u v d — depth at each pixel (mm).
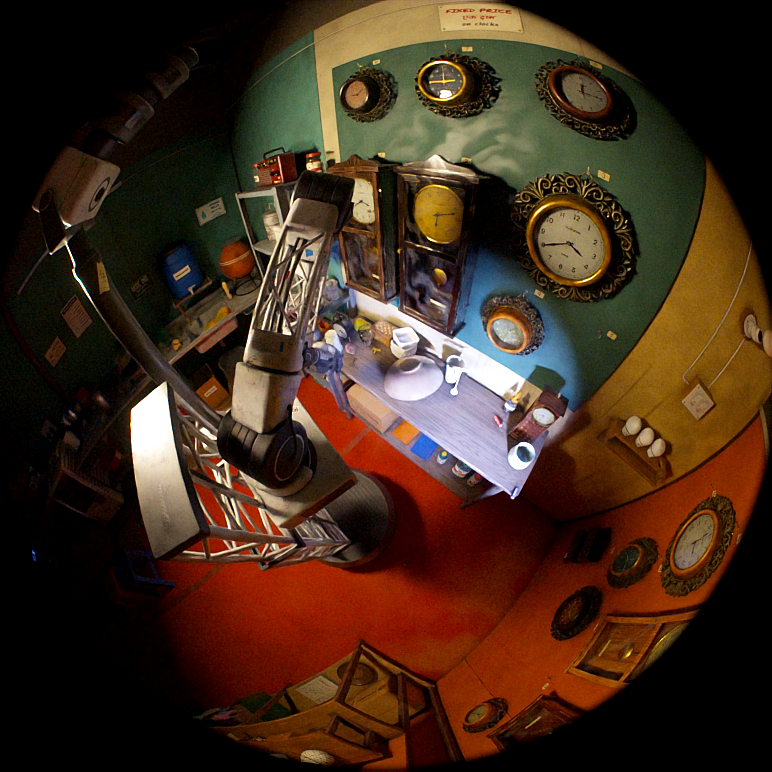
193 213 1203
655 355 390
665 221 183
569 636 336
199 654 531
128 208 728
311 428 549
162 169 755
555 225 400
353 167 595
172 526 190
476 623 889
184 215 1153
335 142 667
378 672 647
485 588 1040
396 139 531
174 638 546
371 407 1440
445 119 396
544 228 426
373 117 496
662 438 444
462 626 890
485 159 434
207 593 950
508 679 332
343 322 1136
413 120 446
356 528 1107
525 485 1282
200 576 1026
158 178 780
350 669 513
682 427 354
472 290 780
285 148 821
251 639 780
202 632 703
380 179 598
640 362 445
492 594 1005
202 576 1030
